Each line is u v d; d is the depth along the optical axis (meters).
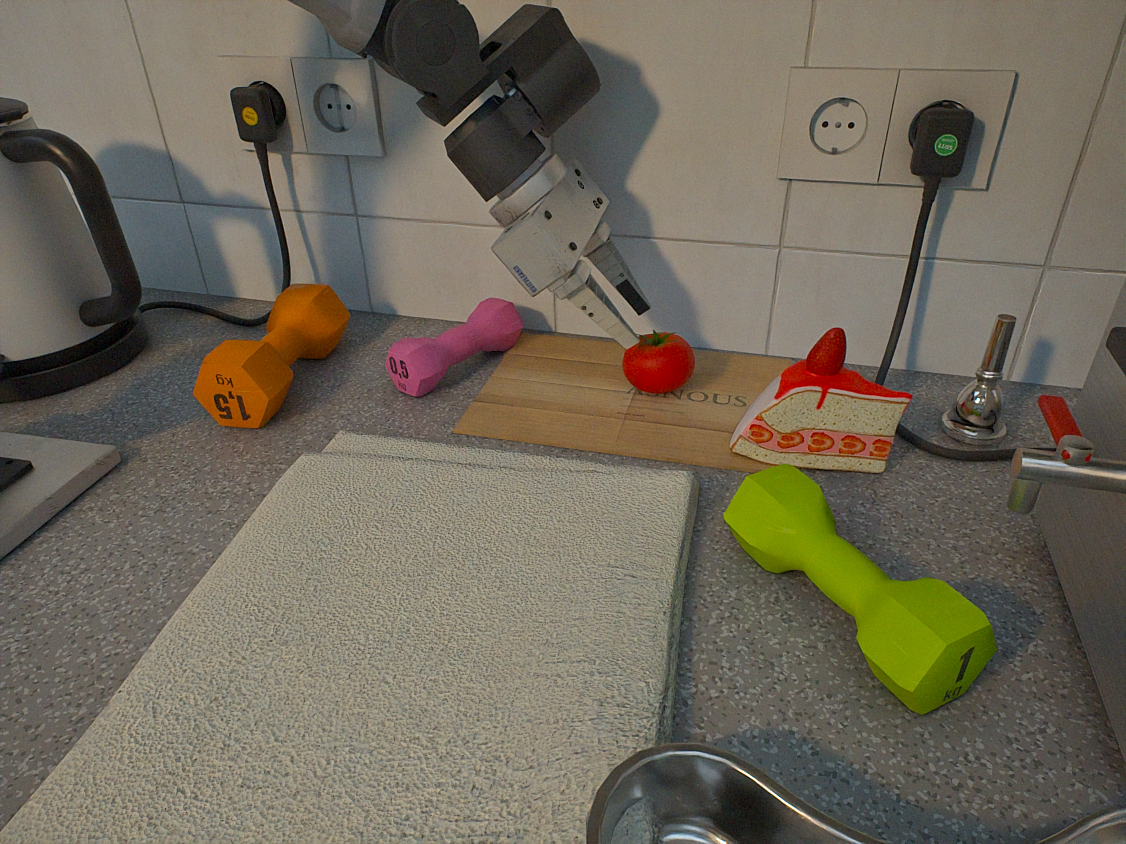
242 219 0.794
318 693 0.375
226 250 0.820
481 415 0.622
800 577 0.464
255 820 0.322
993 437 0.573
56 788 0.332
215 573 0.444
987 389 0.566
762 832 0.313
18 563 0.488
